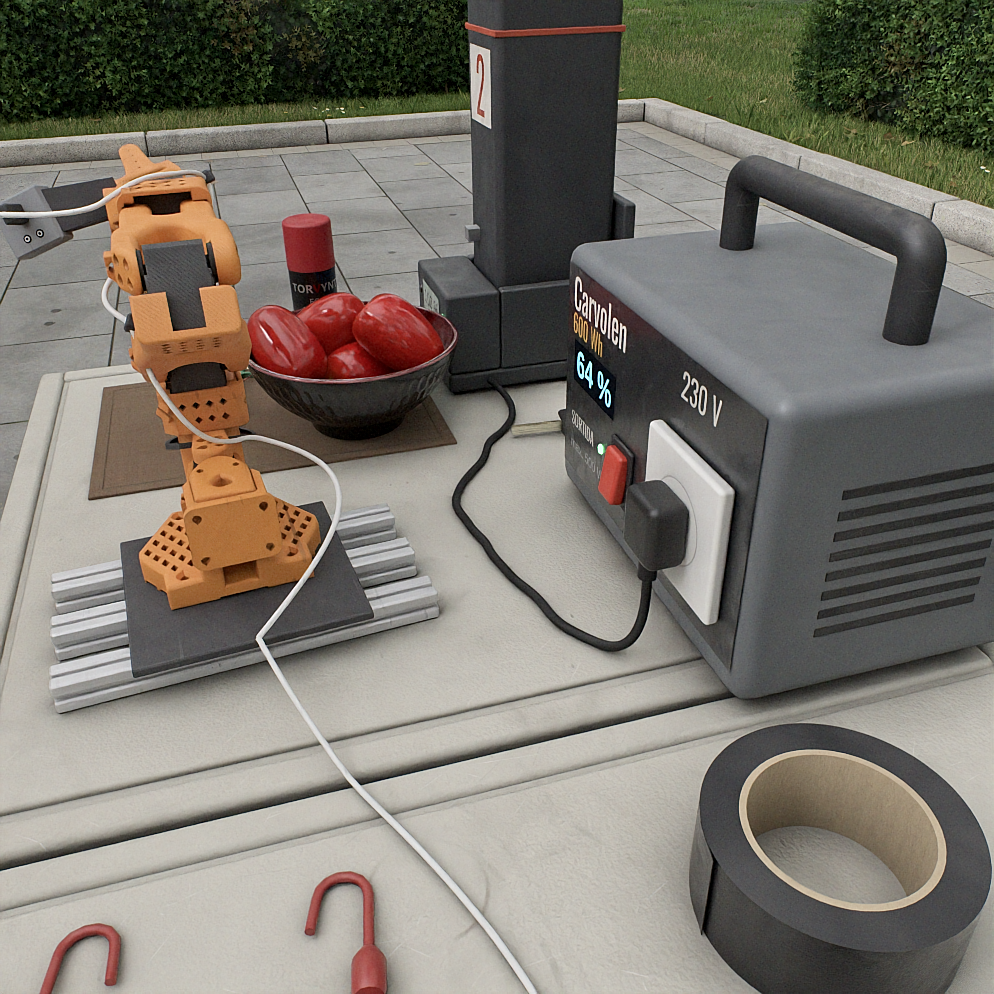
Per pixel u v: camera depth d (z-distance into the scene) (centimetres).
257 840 44.7
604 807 45.9
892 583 48.5
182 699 52.8
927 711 51.1
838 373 43.6
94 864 43.5
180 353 50.2
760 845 43.8
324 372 76.5
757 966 37.2
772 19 1056.8
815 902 35.9
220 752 49.4
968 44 446.3
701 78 701.9
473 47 79.2
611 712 51.7
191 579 55.2
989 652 55.3
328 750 47.9
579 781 47.3
